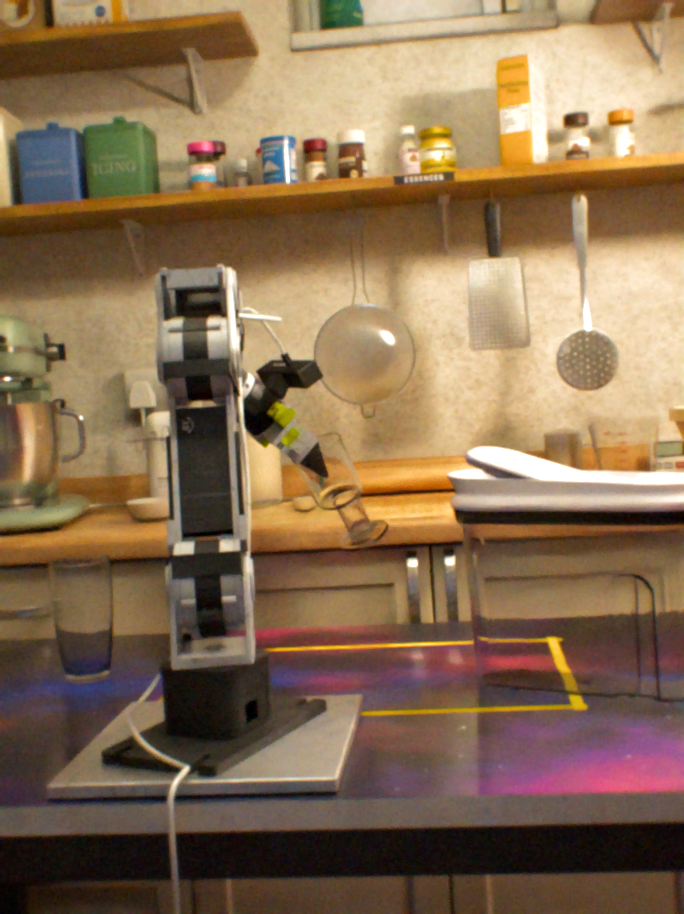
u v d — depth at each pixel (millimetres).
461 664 1352
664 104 2072
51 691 1351
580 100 2084
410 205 2122
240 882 1741
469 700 1198
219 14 1931
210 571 1052
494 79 2094
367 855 946
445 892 1710
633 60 2072
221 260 2158
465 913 1709
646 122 2077
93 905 1763
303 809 939
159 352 1118
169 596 1064
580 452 2032
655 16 2030
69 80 2160
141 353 2182
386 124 2116
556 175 1912
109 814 958
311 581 1696
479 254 2117
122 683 1367
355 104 2118
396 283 2133
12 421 1777
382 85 2112
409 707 1186
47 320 2193
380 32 2089
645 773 947
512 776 961
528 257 2110
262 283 2154
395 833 942
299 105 2127
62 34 1955
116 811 957
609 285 2101
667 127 2074
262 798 947
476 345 2128
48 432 1827
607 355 2110
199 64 2132
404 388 2145
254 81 2131
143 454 2195
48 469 1839
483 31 2077
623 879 1691
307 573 1696
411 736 1088
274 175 1969
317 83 2122
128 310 2179
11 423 1777
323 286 2145
